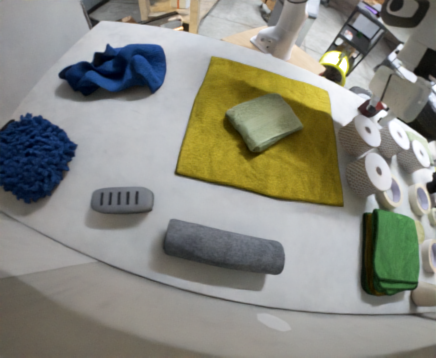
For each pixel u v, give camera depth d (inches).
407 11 7.99
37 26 13.28
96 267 9.69
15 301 3.37
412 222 14.15
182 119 15.53
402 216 14.17
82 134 13.72
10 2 9.18
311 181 15.25
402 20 8.65
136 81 15.19
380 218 13.52
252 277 12.16
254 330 7.36
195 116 15.60
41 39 14.58
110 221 11.95
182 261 11.88
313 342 6.64
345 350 5.84
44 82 14.95
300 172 15.40
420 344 5.73
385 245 12.67
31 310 3.44
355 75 85.13
